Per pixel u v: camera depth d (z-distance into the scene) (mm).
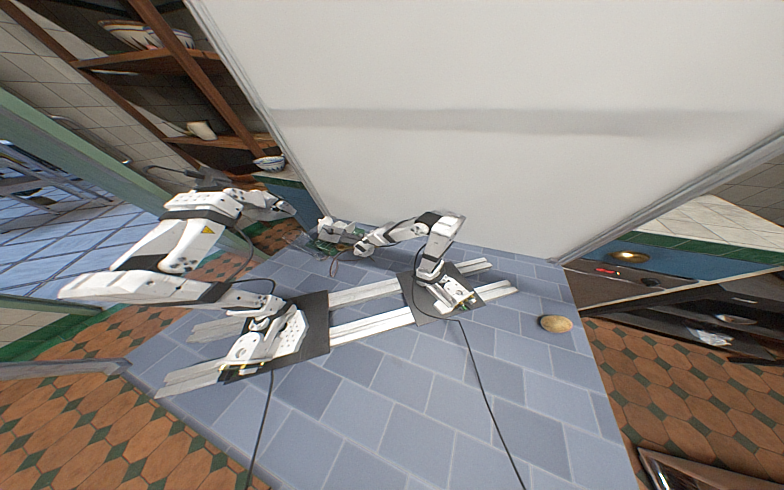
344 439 236
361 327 324
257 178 832
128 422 717
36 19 696
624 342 938
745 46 159
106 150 921
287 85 313
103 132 897
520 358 308
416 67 240
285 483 209
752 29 152
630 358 880
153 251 168
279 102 345
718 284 525
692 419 712
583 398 266
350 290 380
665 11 157
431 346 324
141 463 636
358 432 241
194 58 610
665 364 859
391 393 272
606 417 250
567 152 269
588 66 195
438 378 287
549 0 170
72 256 1496
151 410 745
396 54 235
